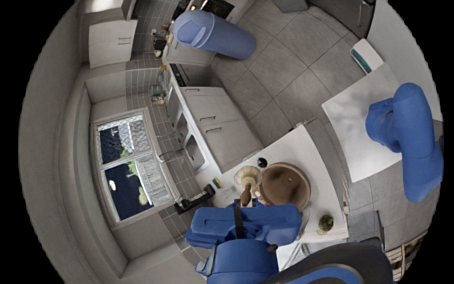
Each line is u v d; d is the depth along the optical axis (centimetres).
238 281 6.8
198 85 150.2
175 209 106.4
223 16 108.8
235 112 164.9
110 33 53.9
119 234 72.3
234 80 174.6
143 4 56.4
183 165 154.6
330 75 85.1
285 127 142.3
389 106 16.0
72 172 40.1
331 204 46.5
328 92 93.5
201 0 72.6
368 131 28.4
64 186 29.4
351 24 31.9
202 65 182.0
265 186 65.6
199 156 157.0
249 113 174.5
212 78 176.7
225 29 90.7
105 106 114.1
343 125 38.1
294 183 60.2
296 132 54.0
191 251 73.9
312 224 56.2
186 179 148.6
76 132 54.2
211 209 22.4
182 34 81.9
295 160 57.9
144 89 158.3
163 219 110.3
